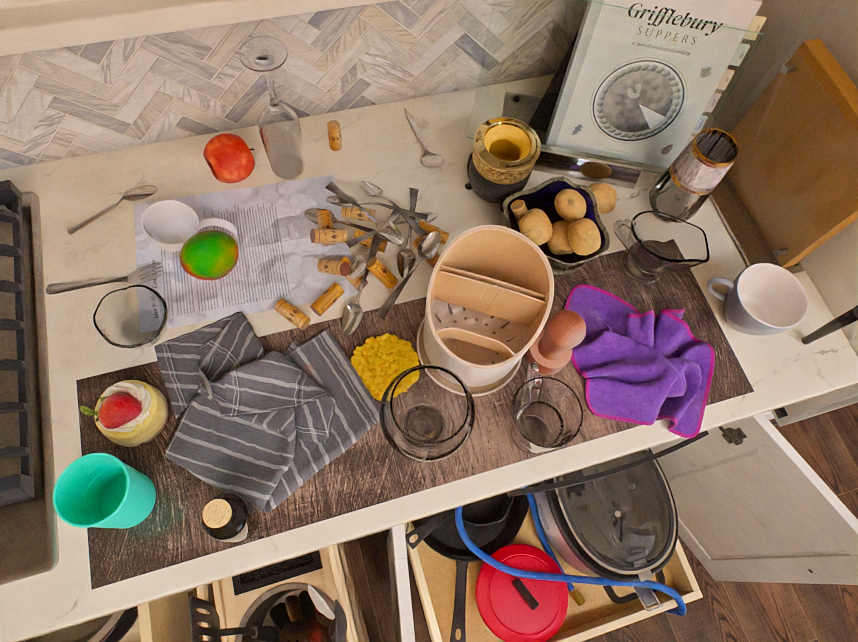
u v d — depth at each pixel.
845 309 0.857
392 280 0.822
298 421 0.745
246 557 0.686
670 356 0.822
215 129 0.918
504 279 0.746
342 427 0.747
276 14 0.411
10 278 0.794
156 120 0.869
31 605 0.650
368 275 0.845
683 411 0.769
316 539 0.699
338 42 0.837
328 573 0.926
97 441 0.724
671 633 1.521
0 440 0.710
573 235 0.783
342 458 0.738
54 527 0.679
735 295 0.796
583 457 0.763
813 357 0.846
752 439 1.065
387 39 0.857
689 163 0.806
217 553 0.685
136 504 0.645
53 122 0.820
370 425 0.747
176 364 0.768
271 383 0.745
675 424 0.762
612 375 0.790
